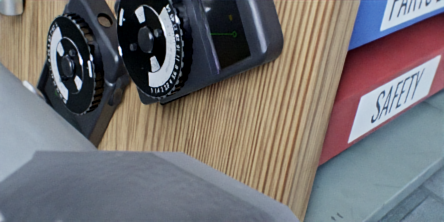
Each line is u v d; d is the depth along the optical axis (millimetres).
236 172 337
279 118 306
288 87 297
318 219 488
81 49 379
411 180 561
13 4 454
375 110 499
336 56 293
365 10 411
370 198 525
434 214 571
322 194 516
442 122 667
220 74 306
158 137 382
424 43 565
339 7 276
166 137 376
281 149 309
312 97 292
